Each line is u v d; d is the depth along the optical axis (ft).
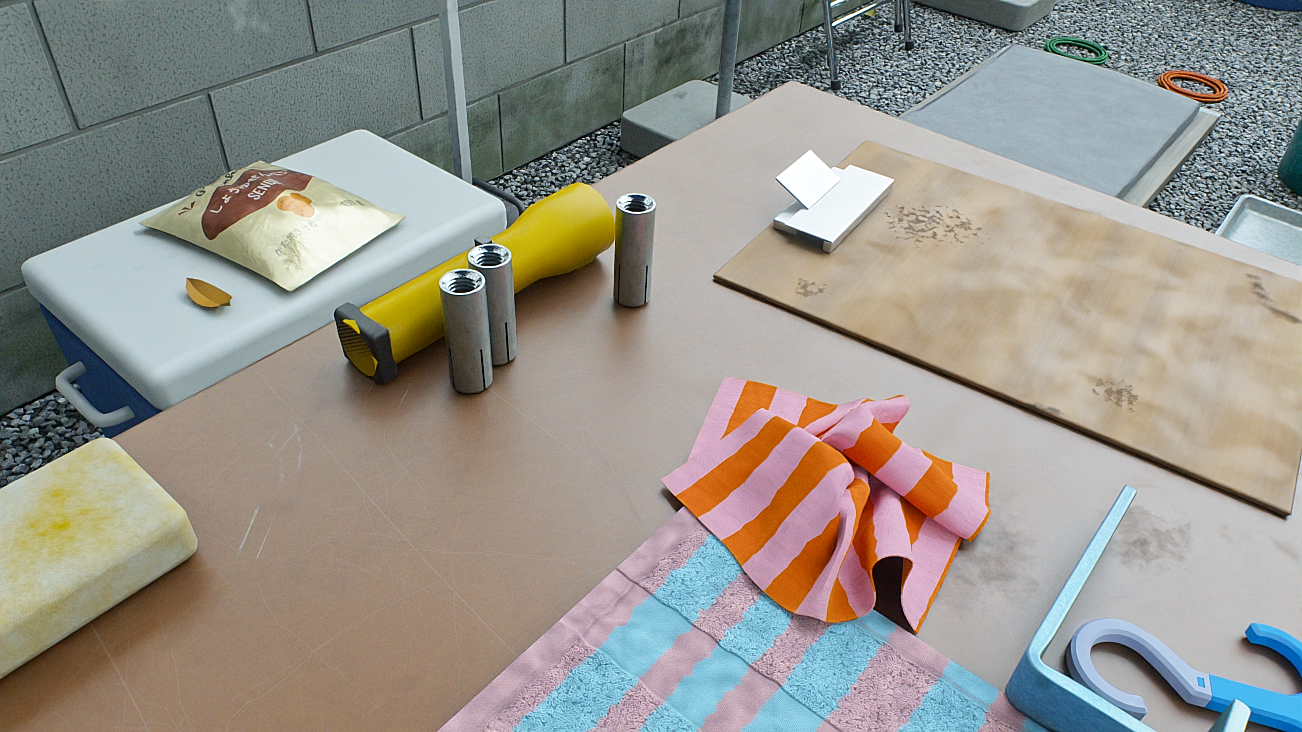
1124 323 1.782
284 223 3.682
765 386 1.601
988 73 8.002
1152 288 1.878
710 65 8.159
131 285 3.587
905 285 1.844
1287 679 1.214
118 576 1.184
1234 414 1.594
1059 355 1.697
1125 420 1.569
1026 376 1.646
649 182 2.135
